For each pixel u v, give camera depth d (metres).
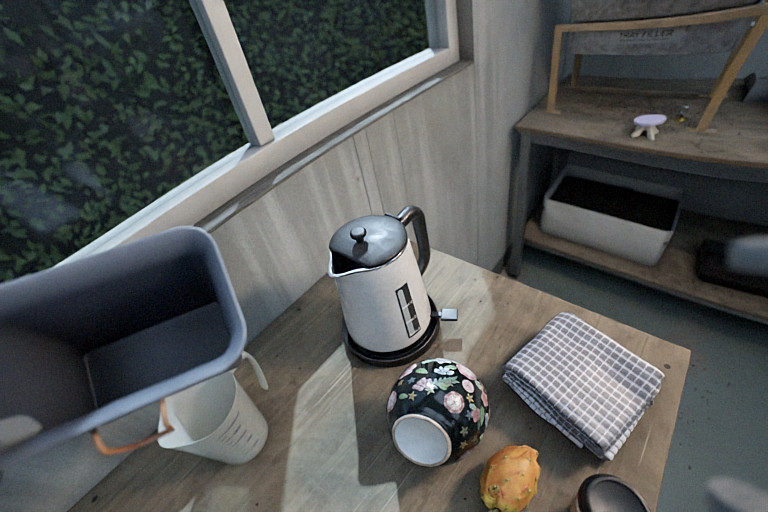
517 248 1.691
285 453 0.519
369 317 0.536
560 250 1.588
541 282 1.772
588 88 1.402
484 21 0.942
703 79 1.296
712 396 1.207
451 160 1.069
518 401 0.510
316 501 0.460
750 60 1.206
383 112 0.772
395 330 0.553
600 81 1.467
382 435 0.515
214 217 0.578
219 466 0.519
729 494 0.142
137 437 0.567
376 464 0.485
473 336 0.610
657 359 0.505
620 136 1.092
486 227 1.486
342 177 0.747
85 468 0.513
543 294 0.643
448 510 0.424
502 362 0.563
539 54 1.322
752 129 0.981
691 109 1.140
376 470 0.478
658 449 0.421
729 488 0.144
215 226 0.559
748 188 1.423
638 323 1.484
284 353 0.662
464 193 1.214
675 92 1.216
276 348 0.674
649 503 0.385
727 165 0.917
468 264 0.737
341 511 0.446
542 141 1.270
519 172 1.417
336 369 0.616
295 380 0.614
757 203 1.436
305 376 0.617
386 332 0.553
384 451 0.497
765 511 0.135
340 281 0.509
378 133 0.781
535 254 1.920
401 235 0.503
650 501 0.386
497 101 1.173
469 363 0.574
